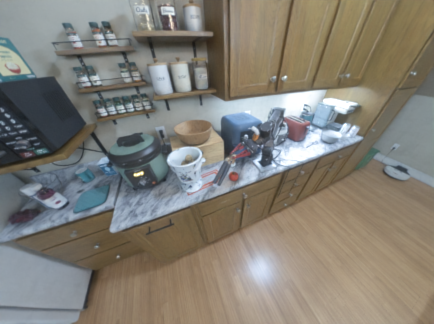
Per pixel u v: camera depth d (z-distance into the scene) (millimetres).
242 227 1387
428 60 966
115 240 968
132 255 1187
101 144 921
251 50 687
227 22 585
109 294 1068
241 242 1398
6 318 554
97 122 840
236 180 894
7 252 642
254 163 1018
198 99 1024
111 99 802
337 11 730
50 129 514
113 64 712
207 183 875
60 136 556
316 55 851
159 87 738
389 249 1253
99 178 949
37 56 574
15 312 592
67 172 917
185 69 741
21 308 626
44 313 706
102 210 760
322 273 1147
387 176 2074
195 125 1032
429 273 1067
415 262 1144
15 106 399
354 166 1882
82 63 652
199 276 1173
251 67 742
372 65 1113
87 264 1004
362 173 2155
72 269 968
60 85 668
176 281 1145
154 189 851
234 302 1028
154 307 1009
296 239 1395
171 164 665
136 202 772
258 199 1143
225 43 634
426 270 1086
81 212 721
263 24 634
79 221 743
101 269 1213
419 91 1715
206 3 673
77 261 937
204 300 1042
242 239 1422
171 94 766
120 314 972
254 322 933
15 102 401
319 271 1160
